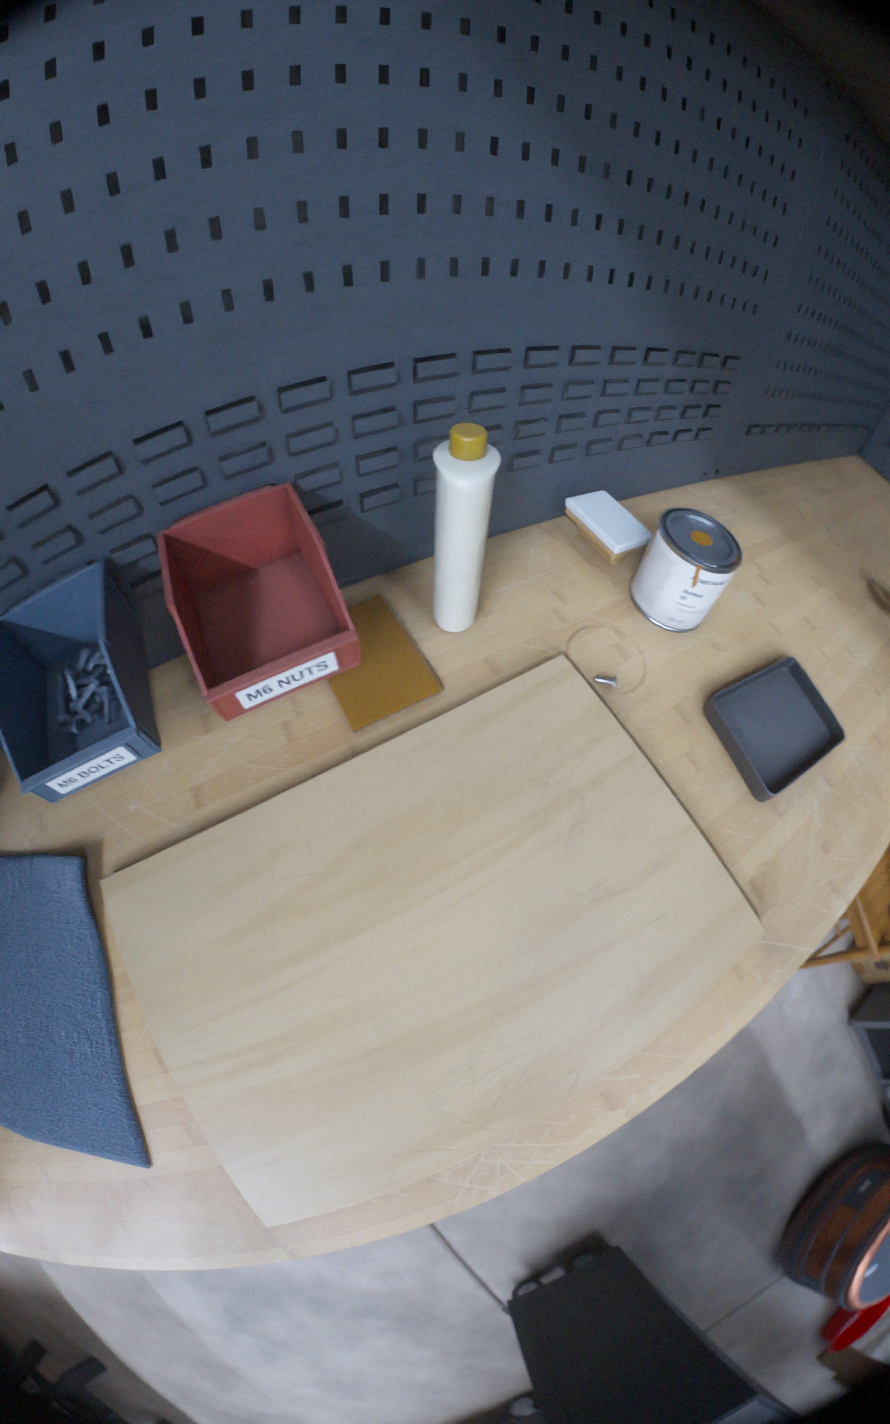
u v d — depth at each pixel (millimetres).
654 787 346
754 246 261
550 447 428
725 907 295
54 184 75
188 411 244
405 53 80
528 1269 583
